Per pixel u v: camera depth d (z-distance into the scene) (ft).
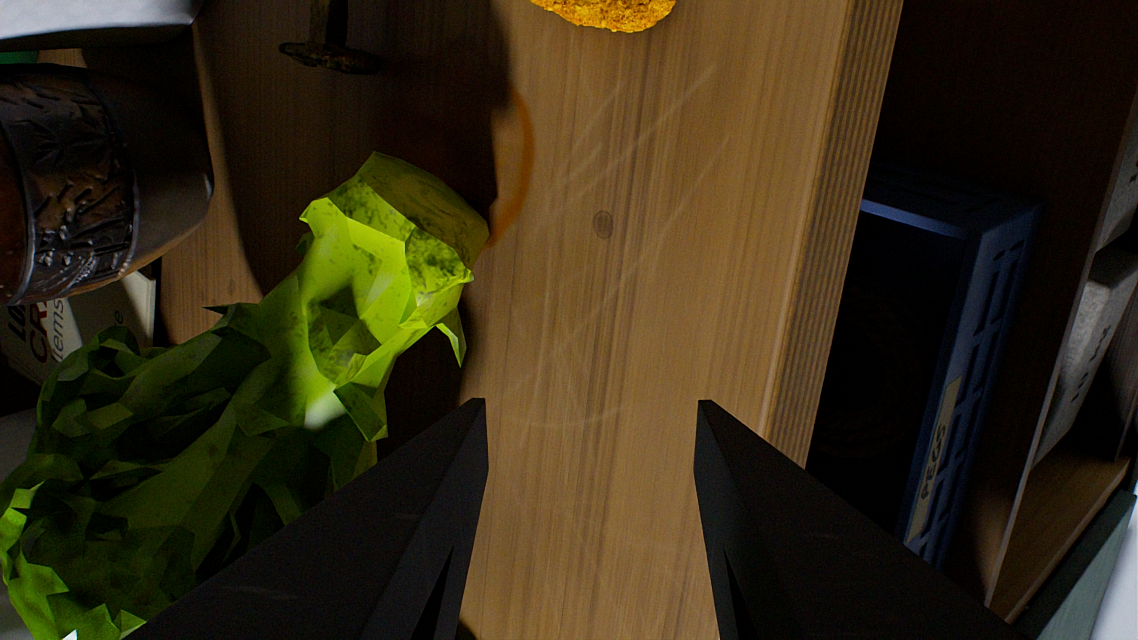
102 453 1.044
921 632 0.277
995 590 2.843
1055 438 3.436
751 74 0.935
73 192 1.280
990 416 2.504
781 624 0.300
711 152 0.977
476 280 1.202
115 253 1.361
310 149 1.329
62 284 1.337
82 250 1.315
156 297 1.636
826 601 0.290
